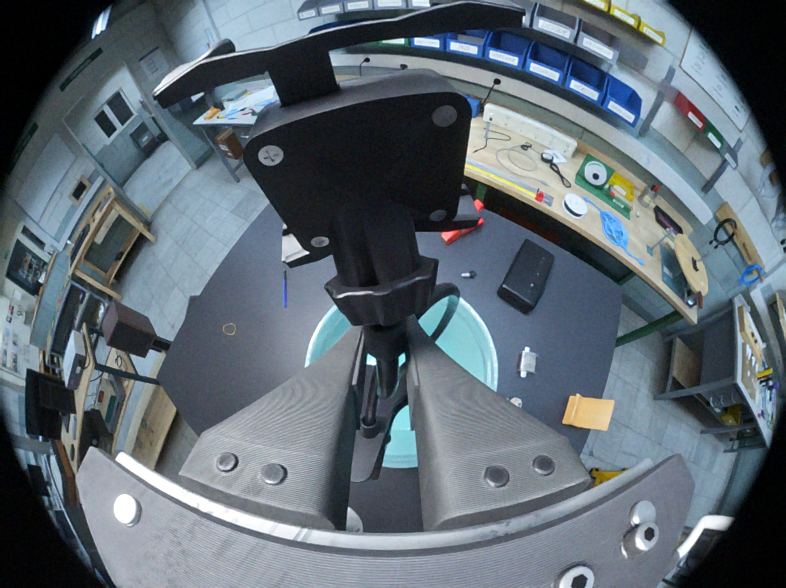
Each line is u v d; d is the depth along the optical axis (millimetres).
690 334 1051
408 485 542
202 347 717
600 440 1157
